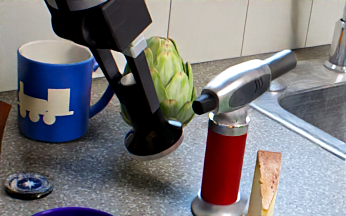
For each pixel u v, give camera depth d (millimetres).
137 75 625
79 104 784
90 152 783
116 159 778
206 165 689
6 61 873
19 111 782
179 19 1045
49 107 764
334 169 849
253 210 581
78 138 808
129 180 742
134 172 759
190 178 769
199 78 1047
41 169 731
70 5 549
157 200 715
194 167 793
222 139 671
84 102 791
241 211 716
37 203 672
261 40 1186
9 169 719
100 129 839
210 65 1106
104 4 553
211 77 1048
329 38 1312
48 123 772
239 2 1117
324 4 1265
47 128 775
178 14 1040
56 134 780
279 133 916
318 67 1179
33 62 745
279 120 946
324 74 1152
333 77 1146
